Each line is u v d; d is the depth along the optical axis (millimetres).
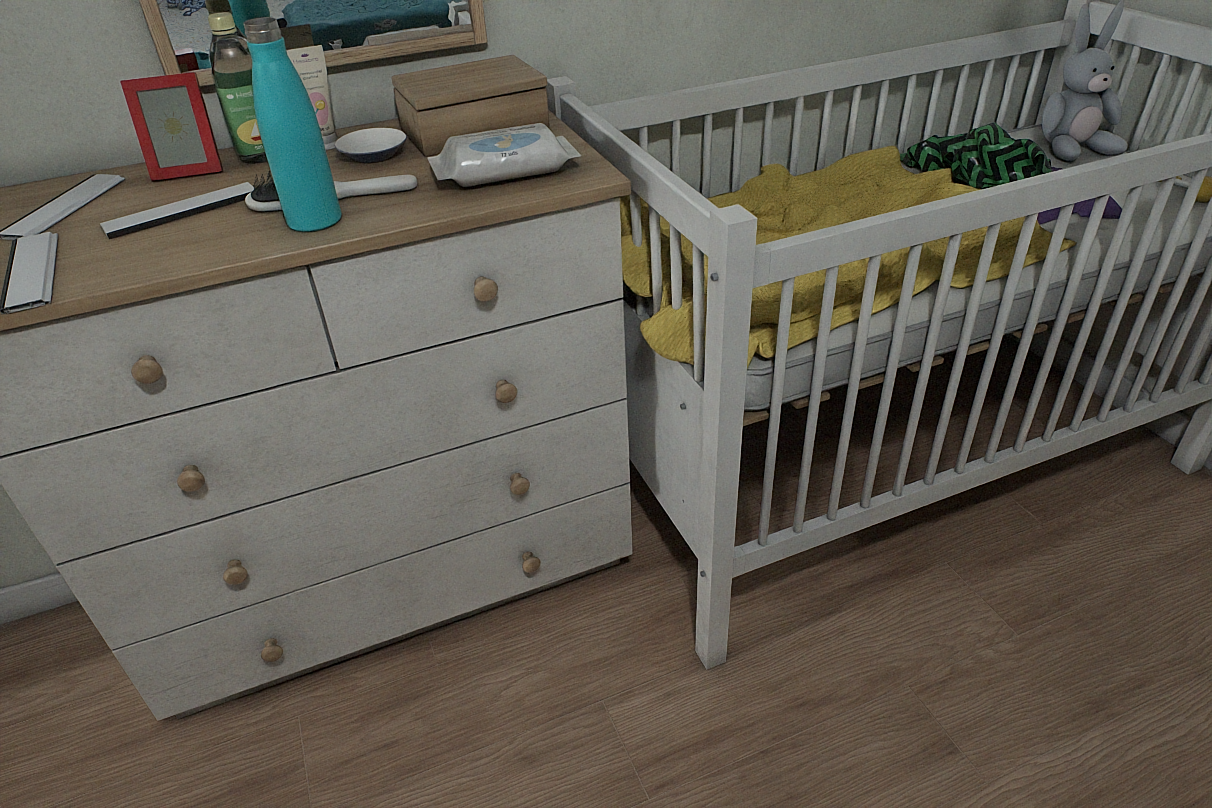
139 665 1330
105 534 1178
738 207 1028
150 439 1125
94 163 1307
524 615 1642
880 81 1800
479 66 1350
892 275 1369
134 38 1238
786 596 1651
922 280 1339
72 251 1078
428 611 1521
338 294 1116
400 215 1122
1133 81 1815
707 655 1500
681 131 1679
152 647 1320
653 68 1582
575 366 1341
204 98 1317
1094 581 1648
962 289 1360
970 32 1822
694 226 1095
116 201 1200
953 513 1809
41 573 1664
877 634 1572
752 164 1789
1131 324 1901
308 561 1348
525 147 1161
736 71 1653
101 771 1420
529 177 1205
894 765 1369
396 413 1257
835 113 1801
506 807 1342
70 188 1227
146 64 1262
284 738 1454
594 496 1525
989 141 1602
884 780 1350
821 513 1825
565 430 1409
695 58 1604
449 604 1532
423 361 1225
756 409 1255
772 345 1239
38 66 1212
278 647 1390
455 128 1282
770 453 1283
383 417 1252
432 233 1109
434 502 1383
